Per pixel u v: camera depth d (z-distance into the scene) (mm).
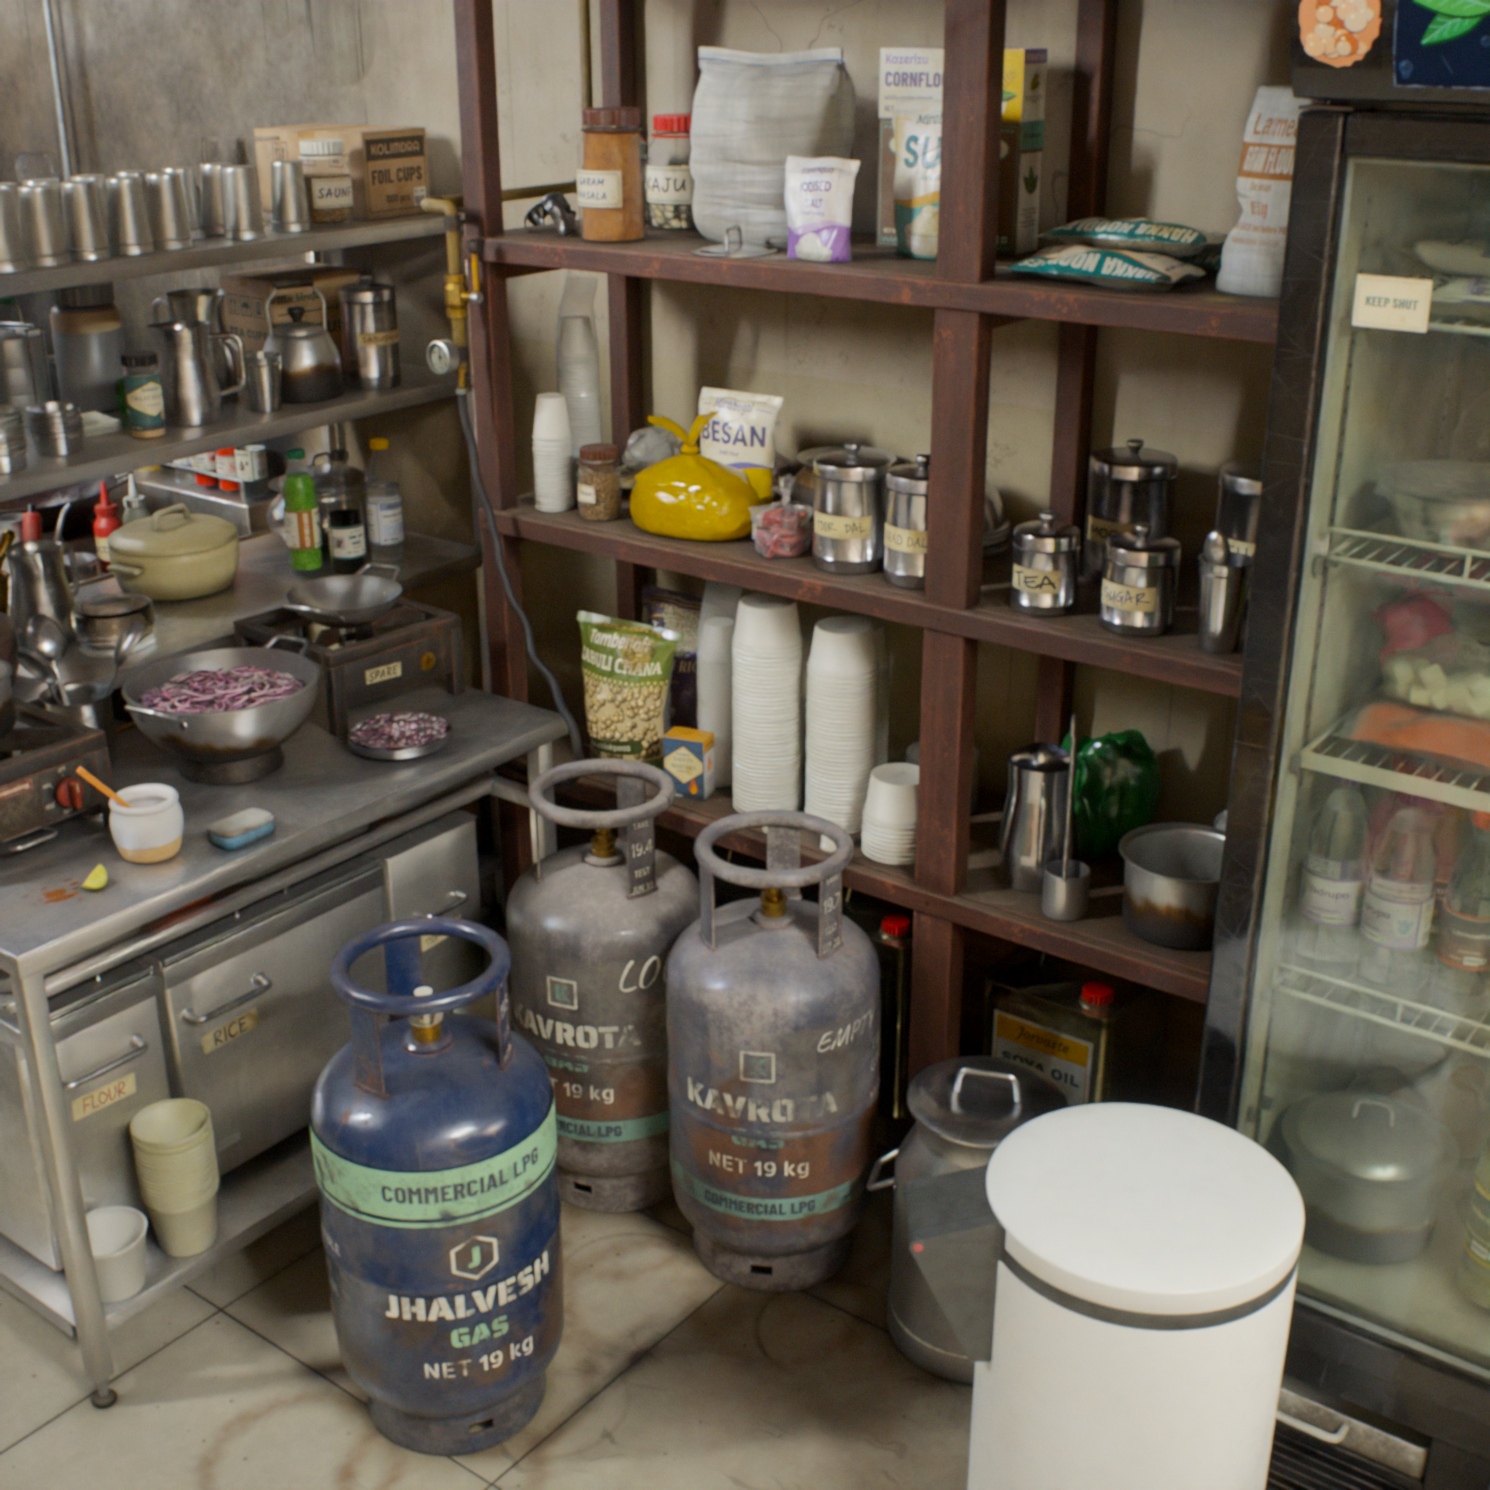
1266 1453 2010
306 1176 2931
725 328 3206
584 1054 2914
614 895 2877
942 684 2660
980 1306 1982
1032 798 2728
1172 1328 1843
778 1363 2721
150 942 2659
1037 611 2559
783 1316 2820
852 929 2791
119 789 2806
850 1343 2761
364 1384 2503
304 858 2896
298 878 2868
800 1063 2677
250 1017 2864
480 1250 2393
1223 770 2867
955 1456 2541
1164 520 2653
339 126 3483
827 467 2707
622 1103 2944
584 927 2844
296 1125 3001
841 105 2730
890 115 2707
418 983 2526
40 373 3162
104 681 2880
